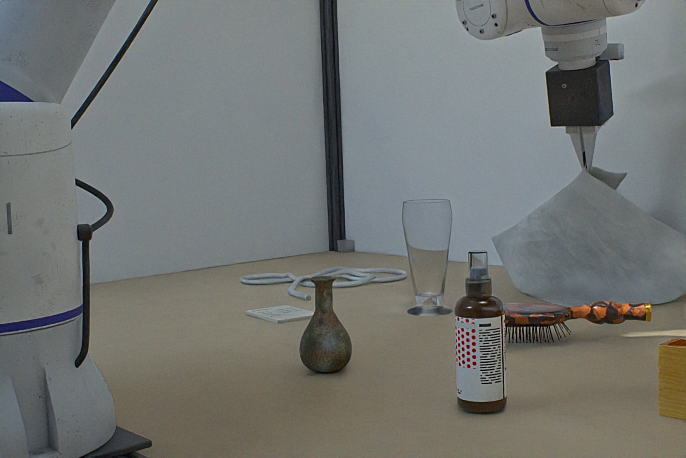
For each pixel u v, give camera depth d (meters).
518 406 0.971
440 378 1.092
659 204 1.681
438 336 1.314
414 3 2.075
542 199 1.868
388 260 2.108
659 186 1.678
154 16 1.985
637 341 1.239
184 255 2.060
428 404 0.990
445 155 2.048
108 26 1.920
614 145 1.737
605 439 0.860
